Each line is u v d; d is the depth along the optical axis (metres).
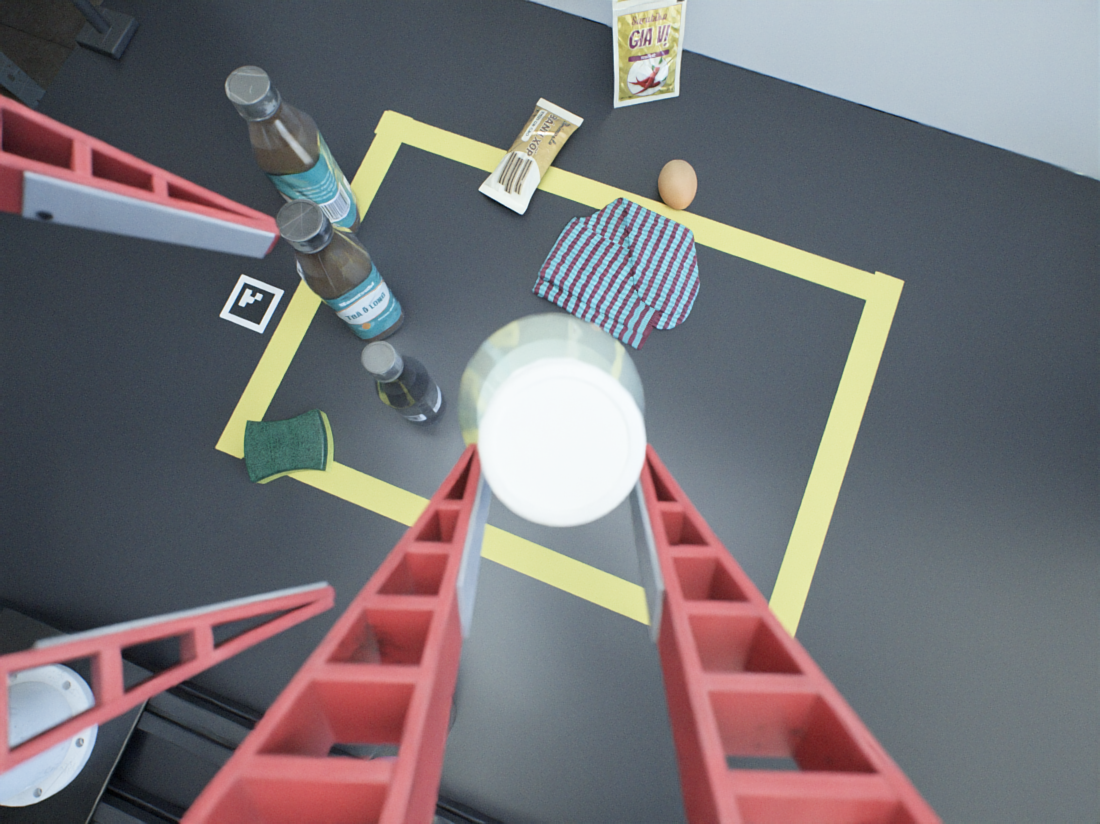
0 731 0.075
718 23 0.675
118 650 0.086
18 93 0.918
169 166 0.706
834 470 0.618
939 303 0.653
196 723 0.543
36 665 0.080
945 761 0.561
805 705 0.073
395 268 0.674
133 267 0.681
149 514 0.623
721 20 0.670
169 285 0.675
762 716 0.075
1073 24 0.543
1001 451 0.619
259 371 0.652
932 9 0.576
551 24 0.736
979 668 0.577
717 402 0.635
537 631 0.592
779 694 0.072
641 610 0.594
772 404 0.634
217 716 0.545
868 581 0.595
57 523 0.623
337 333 0.660
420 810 0.067
